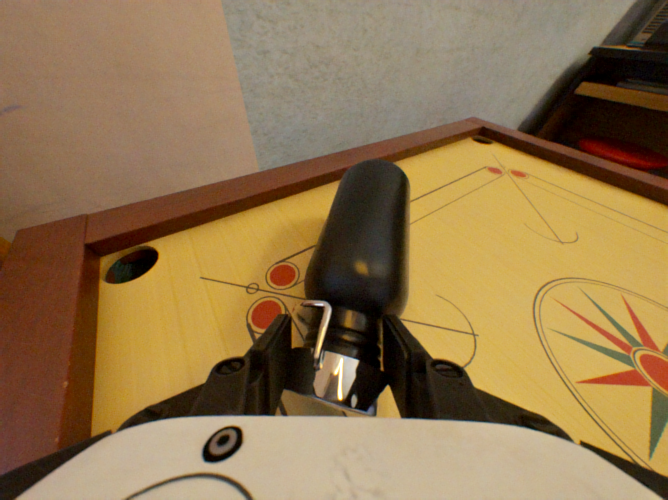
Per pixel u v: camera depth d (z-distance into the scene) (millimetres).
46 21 173
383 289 113
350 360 93
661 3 891
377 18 313
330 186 295
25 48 176
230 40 239
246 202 243
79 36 186
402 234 142
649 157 827
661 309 192
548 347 162
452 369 70
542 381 146
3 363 120
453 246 230
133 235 197
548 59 688
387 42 345
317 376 89
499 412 57
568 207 294
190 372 137
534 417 53
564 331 172
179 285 179
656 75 955
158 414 55
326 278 118
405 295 123
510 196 305
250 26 241
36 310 140
